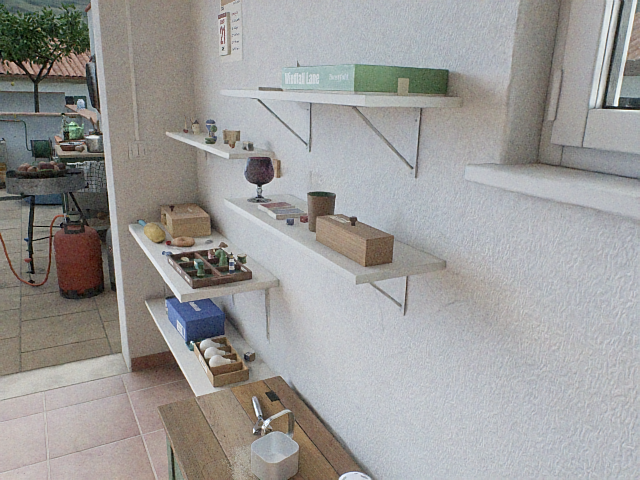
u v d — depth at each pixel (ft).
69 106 32.641
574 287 2.649
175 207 8.102
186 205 8.261
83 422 7.554
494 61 2.932
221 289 5.694
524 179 2.606
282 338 6.143
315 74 3.296
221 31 6.639
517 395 3.063
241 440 4.958
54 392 8.262
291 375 6.031
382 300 4.198
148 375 8.827
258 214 4.573
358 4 4.023
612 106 2.699
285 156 5.497
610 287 2.479
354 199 4.395
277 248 5.967
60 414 7.720
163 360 9.127
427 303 3.700
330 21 4.408
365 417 4.649
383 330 4.235
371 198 4.170
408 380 4.009
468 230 3.262
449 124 3.302
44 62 34.013
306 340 5.560
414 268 3.344
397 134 3.781
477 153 3.123
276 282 6.009
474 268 3.254
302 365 5.726
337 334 4.933
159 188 8.314
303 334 5.610
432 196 3.523
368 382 4.535
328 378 5.205
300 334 5.679
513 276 2.988
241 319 7.403
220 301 8.220
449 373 3.577
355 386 4.744
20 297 11.878
